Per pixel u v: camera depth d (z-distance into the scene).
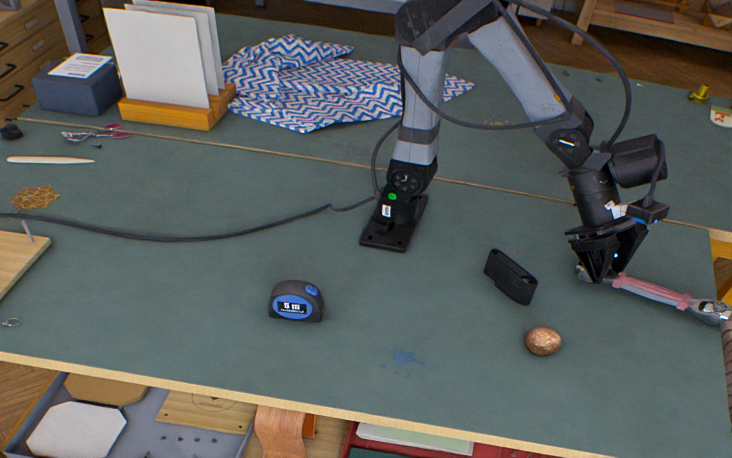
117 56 1.121
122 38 1.085
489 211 1.159
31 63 2.166
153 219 1.055
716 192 1.288
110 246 1.007
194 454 1.420
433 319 0.983
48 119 1.205
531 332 0.948
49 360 0.868
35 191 1.070
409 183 0.995
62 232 1.016
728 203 1.269
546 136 0.879
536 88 0.819
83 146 1.160
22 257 0.954
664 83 3.243
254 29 1.520
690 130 1.436
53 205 1.053
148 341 0.901
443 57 0.812
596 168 0.906
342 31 1.557
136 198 1.083
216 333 0.922
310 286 0.904
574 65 3.245
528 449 0.887
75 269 0.970
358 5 1.796
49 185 1.084
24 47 2.103
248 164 1.171
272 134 1.239
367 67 1.439
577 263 1.099
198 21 1.096
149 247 1.014
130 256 0.998
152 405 1.491
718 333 1.036
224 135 1.222
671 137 1.404
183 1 3.219
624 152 0.880
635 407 0.924
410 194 1.014
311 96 1.335
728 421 0.929
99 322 0.913
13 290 0.933
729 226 1.220
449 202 1.163
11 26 2.008
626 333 1.011
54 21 2.201
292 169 1.175
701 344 1.016
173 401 1.489
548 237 1.133
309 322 0.953
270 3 3.352
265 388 0.875
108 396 1.466
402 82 0.906
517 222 1.149
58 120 1.206
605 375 0.954
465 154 1.264
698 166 1.342
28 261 0.951
